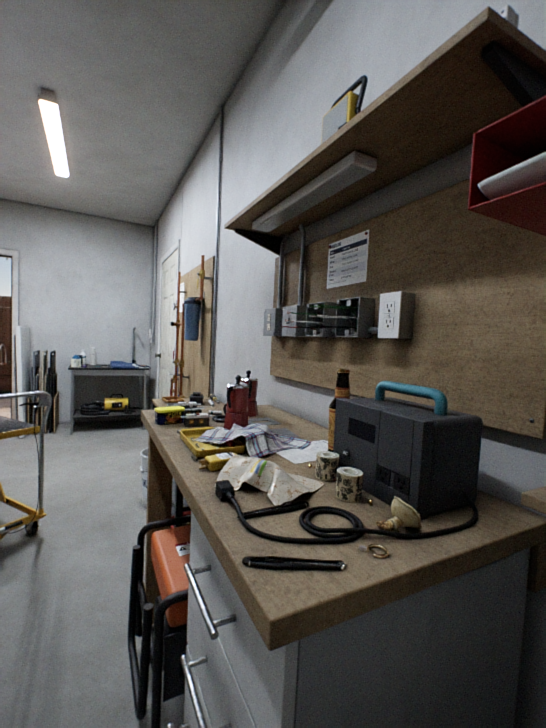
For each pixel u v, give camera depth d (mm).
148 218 4589
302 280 1335
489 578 567
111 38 1818
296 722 408
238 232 1450
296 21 1476
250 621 481
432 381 833
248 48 1839
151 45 1850
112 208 4287
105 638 1387
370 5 1075
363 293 1052
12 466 3075
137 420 4950
